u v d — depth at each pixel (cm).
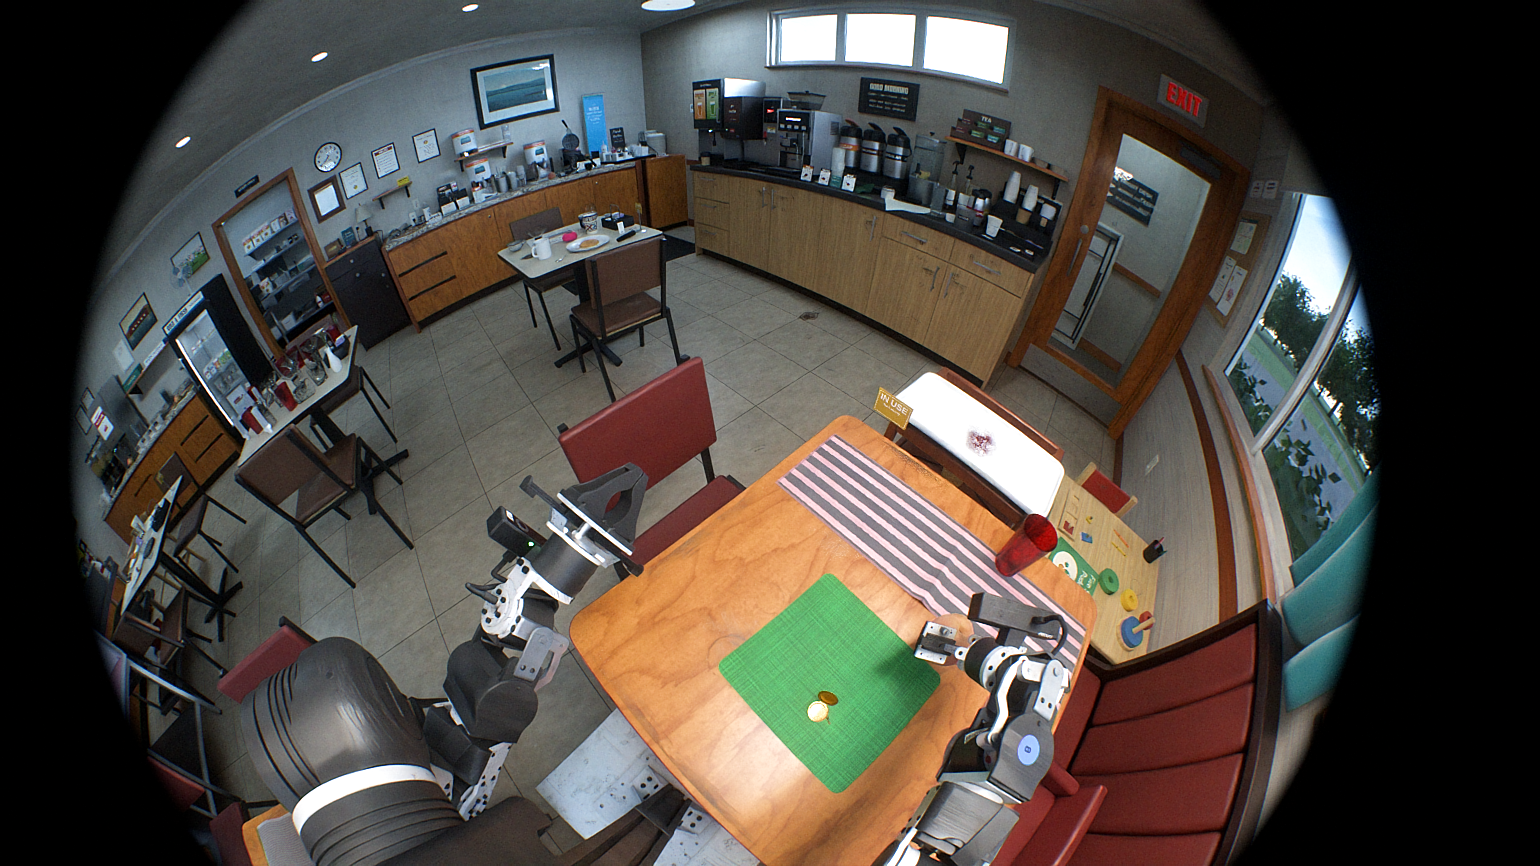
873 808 36.7
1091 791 32.8
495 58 209.5
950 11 111.2
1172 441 104.5
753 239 287.1
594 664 52.3
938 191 189.5
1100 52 63.2
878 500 72.3
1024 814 40.4
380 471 168.6
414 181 242.3
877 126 193.9
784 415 197.0
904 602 58.3
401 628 115.9
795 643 54.7
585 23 222.7
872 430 85.2
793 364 226.6
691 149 348.4
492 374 228.4
